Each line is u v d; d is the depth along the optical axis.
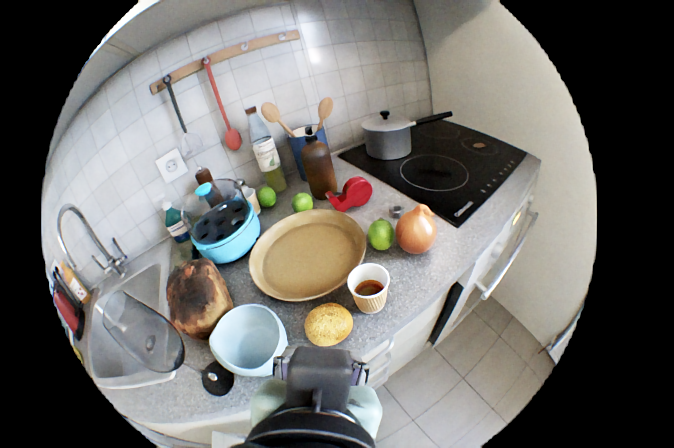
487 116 0.700
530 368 0.554
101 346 0.380
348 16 0.580
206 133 0.600
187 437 0.420
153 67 0.409
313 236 0.512
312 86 0.680
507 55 0.425
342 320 0.318
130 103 0.423
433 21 0.621
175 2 0.195
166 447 0.406
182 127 0.519
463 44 0.583
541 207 0.598
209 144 0.621
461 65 0.668
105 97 0.354
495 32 0.394
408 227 0.375
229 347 0.319
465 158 0.621
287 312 0.383
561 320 0.472
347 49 0.654
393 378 0.914
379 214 0.527
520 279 0.811
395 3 0.597
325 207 0.596
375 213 0.533
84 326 0.380
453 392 0.730
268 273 0.456
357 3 0.557
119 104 0.401
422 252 0.389
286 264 0.465
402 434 0.638
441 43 0.678
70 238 0.429
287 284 0.424
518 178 0.491
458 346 0.924
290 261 0.469
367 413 0.063
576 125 0.242
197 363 0.317
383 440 0.640
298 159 0.673
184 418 0.220
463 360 0.848
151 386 0.263
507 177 0.501
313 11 0.529
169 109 0.505
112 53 0.203
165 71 0.438
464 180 0.538
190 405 0.243
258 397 0.068
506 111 0.594
